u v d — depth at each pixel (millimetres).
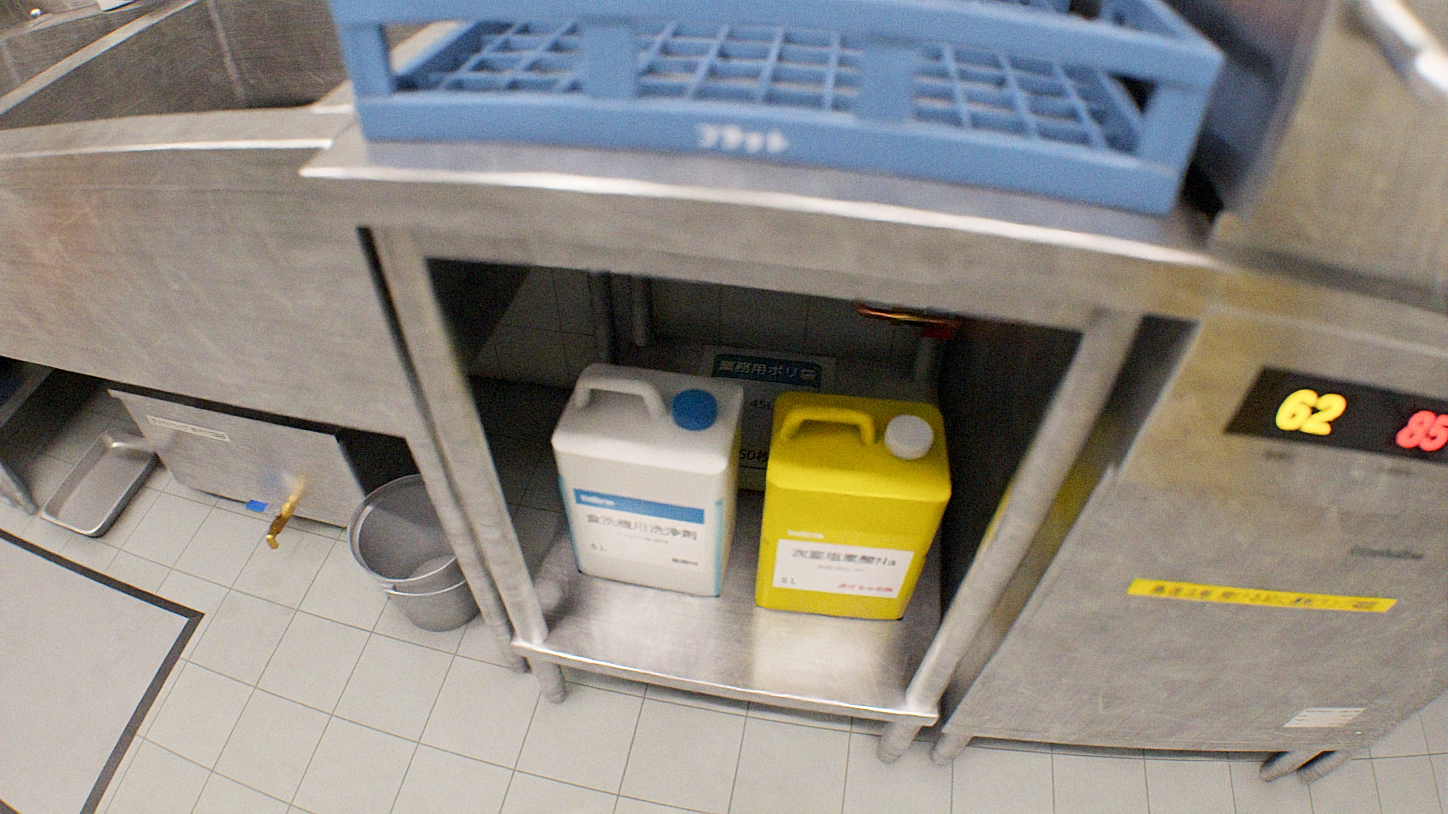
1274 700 671
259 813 884
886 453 776
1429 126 263
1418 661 580
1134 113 416
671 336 1316
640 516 844
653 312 1331
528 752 978
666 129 412
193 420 1087
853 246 393
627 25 376
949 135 380
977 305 436
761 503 1050
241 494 1219
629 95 404
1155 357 433
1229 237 363
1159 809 866
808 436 797
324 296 567
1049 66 519
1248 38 323
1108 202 381
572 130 424
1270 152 307
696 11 362
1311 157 297
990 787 920
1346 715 675
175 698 1001
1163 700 702
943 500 736
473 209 426
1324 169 299
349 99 515
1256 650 610
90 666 1018
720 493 797
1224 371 394
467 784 940
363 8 390
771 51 511
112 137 512
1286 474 435
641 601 938
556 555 989
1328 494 438
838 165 406
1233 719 712
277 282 567
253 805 892
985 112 437
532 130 429
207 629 1097
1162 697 697
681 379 864
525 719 1014
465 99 423
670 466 774
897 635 893
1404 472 407
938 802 911
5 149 533
